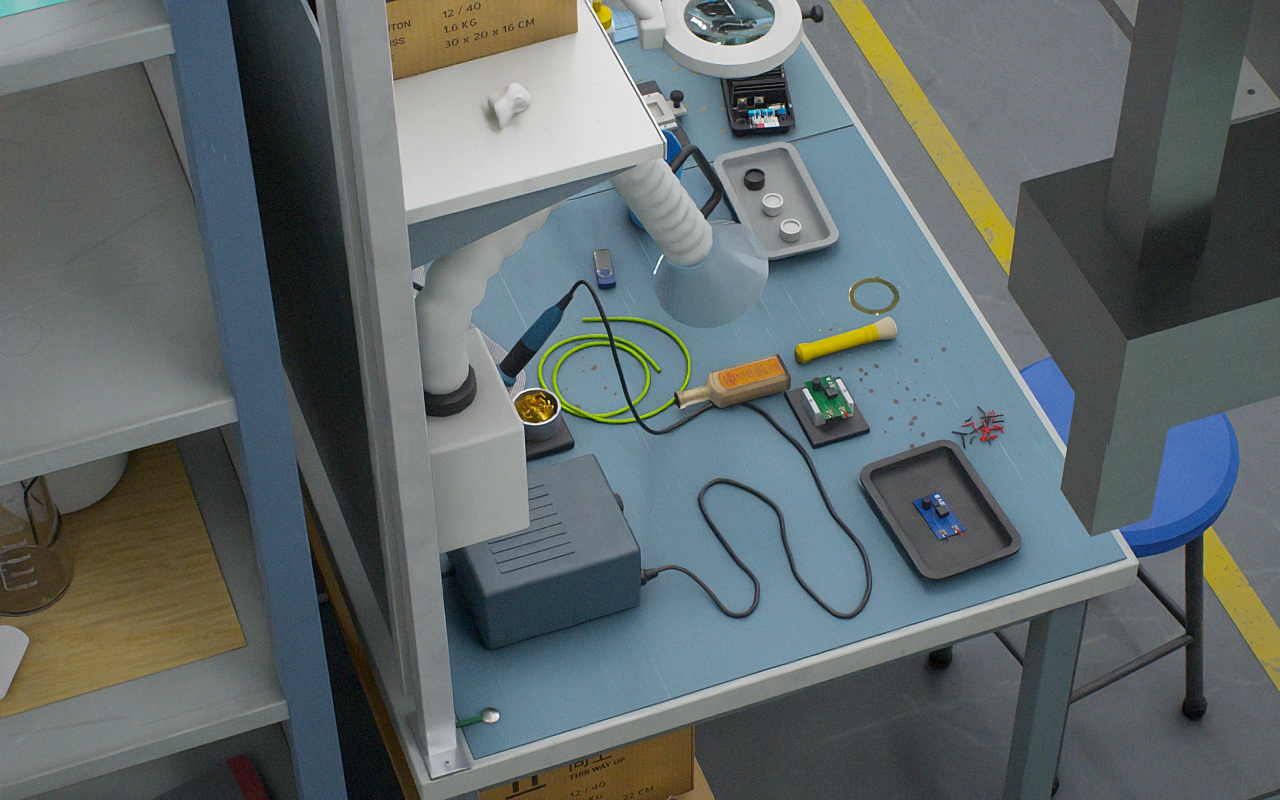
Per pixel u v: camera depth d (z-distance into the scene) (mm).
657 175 2506
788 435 2924
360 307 2247
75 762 2450
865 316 3042
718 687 2720
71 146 2386
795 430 2935
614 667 2734
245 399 2192
